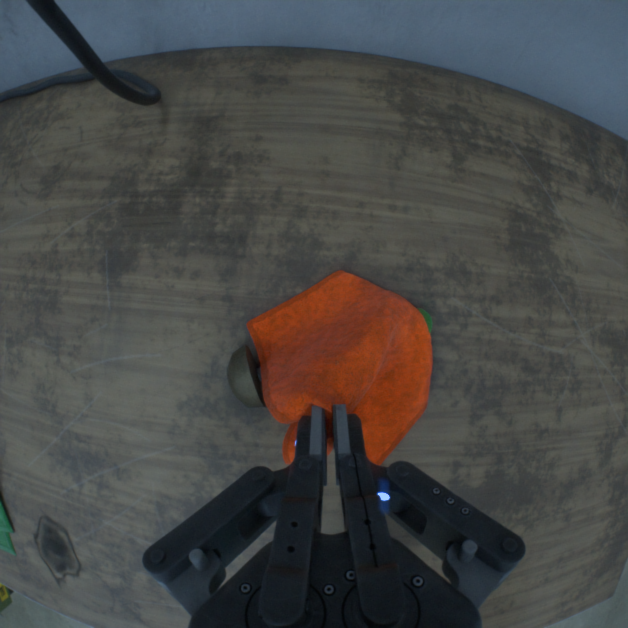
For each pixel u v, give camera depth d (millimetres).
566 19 177
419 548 234
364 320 206
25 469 218
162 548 79
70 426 228
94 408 231
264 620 57
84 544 215
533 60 243
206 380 240
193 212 254
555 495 245
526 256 267
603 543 241
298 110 270
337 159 266
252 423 239
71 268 242
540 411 252
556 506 243
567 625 1042
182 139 261
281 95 271
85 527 217
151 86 249
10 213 243
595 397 257
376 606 58
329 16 240
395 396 240
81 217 248
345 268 255
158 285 246
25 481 216
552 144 286
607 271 273
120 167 255
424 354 223
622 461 252
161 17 226
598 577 235
